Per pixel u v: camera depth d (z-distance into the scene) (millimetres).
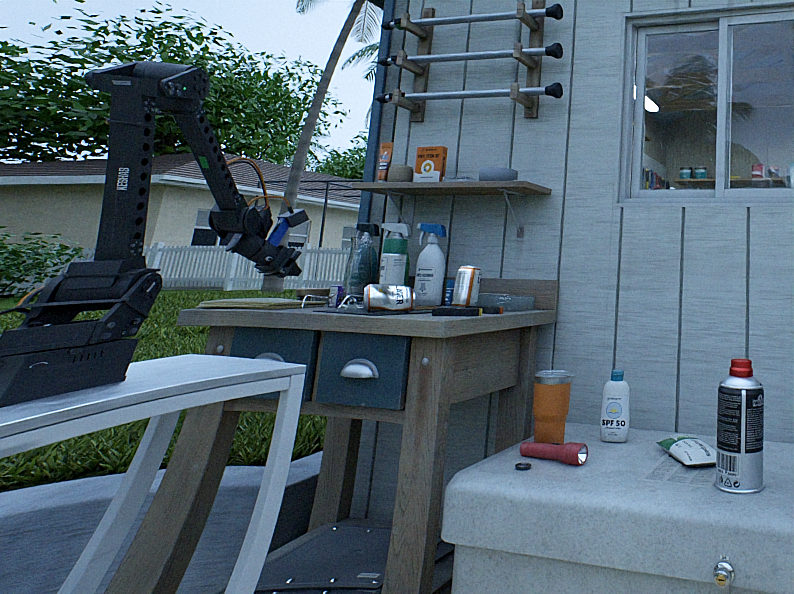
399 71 2212
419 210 2087
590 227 1923
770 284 1755
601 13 2049
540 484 1214
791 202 1801
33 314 1093
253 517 1143
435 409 1378
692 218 1846
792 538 1057
